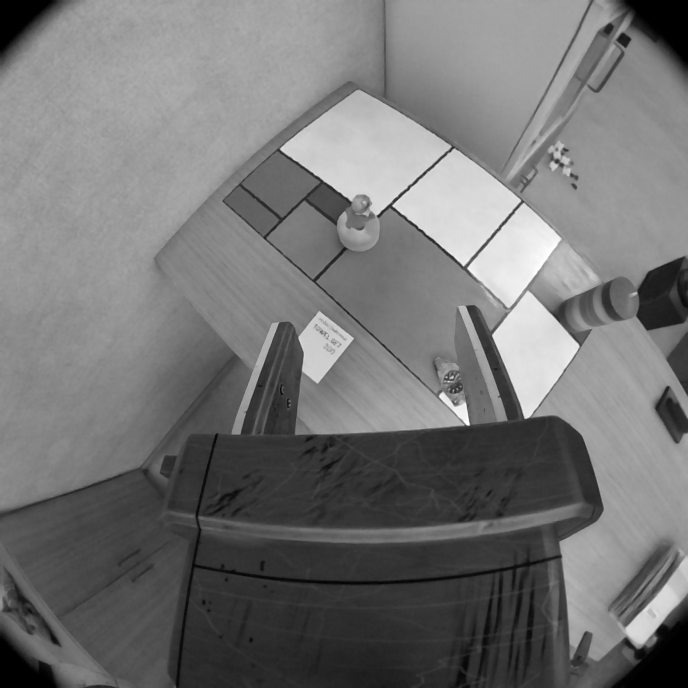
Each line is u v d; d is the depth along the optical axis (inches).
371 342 19.88
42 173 10.39
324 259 20.66
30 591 17.68
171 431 51.42
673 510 15.67
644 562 15.49
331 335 20.12
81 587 23.30
